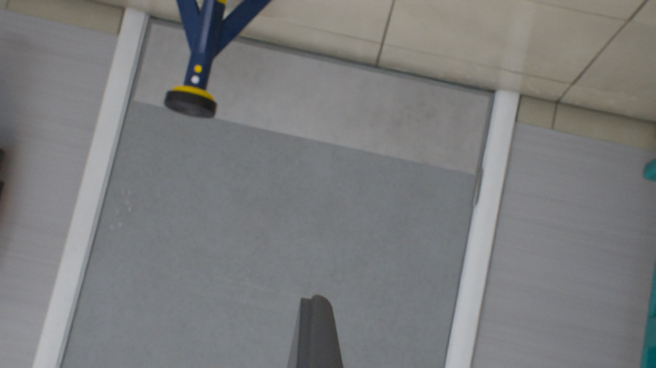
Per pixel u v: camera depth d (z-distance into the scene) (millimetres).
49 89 2980
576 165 3002
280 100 3001
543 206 2979
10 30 3004
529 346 2912
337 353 114
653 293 2679
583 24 2482
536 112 3015
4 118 2961
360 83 3019
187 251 2921
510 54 2750
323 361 113
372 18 2707
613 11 2384
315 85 3013
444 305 2923
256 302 2904
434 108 3015
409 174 2981
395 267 2936
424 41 2785
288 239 2937
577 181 2995
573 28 2514
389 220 2957
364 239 2945
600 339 2923
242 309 2900
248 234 2935
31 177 2937
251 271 2918
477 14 2548
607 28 2477
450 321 2916
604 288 2947
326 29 2848
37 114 2967
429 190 2976
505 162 2981
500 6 2478
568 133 3017
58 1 3015
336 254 2935
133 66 2994
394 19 2684
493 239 2957
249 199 2952
